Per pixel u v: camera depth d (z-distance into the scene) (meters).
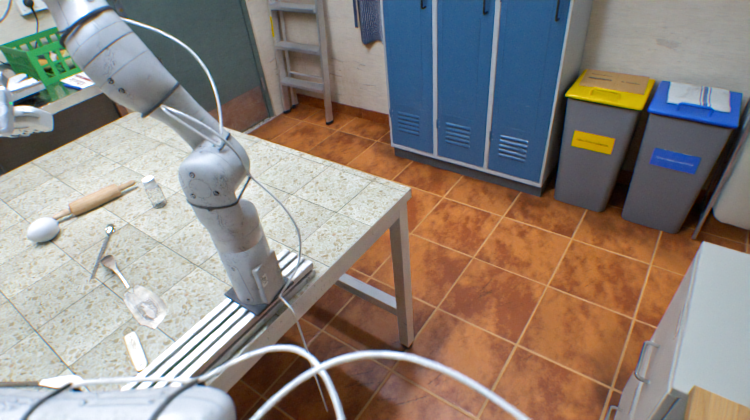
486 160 2.274
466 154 2.328
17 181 1.440
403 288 1.407
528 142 2.072
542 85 1.876
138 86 0.615
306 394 1.530
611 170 1.943
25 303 0.990
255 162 1.377
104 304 0.966
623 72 1.970
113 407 0.340
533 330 1.642
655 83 1.918
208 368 0.796
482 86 2.046
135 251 1.098
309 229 1.099
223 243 0.759
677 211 1.874
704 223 1.986
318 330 1.737
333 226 1.100
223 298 0.947
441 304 1.779
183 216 1.193
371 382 1.542
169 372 0.779
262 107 3.175
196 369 0.768
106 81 0.602
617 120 1.795
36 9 1.860
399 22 2.108
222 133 0.684
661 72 1.879
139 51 0.612
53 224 1.151
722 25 1.660
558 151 2.259
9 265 1.102
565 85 1.930
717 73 1.759
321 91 2.926
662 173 1.815
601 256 1.893
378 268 1.969
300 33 2.998
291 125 3.135
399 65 2.252
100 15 0.582
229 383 0.849
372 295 1.562
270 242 1.075
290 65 3.232
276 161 1.370
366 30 2.603
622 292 1.734
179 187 1.309
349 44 2.806
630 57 1.918
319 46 2.765
